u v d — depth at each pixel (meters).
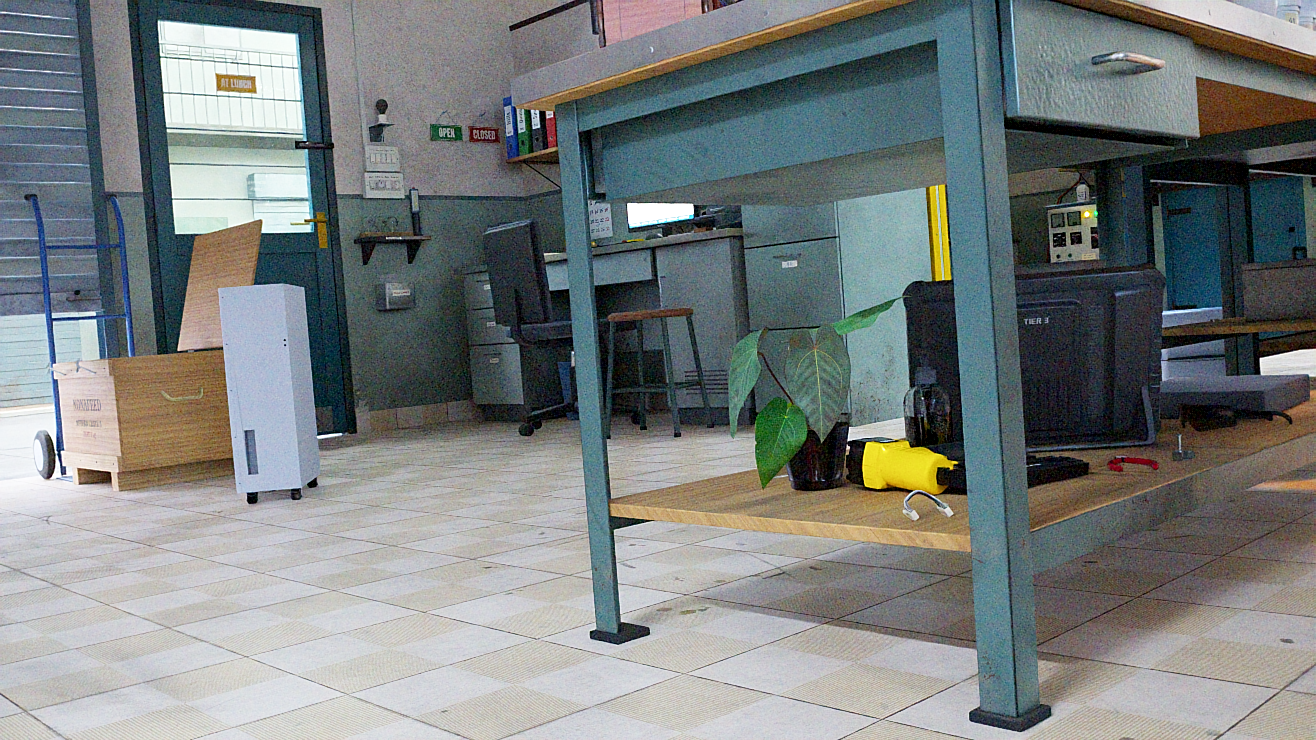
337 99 5.897
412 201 6.077
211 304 4.627
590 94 1.622
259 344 3.469
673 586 2.008
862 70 1.342
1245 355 3.696
